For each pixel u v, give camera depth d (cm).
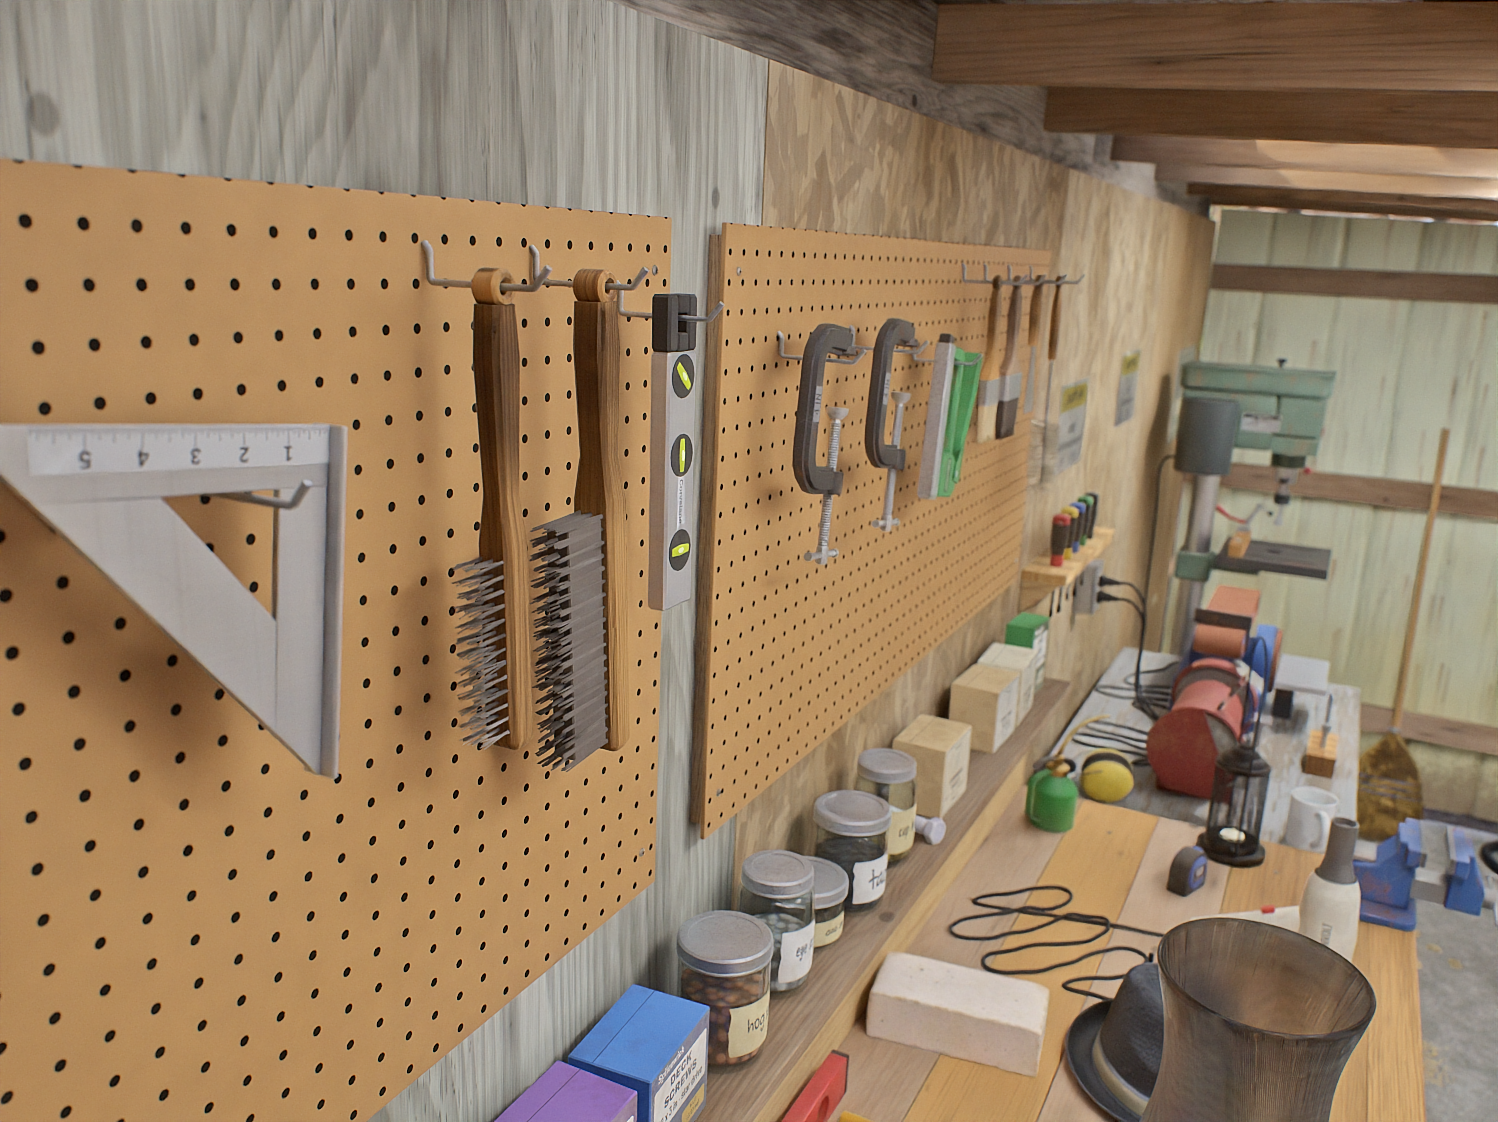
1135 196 274.1
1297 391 329.5
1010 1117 140.3
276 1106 69.7
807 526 126.9
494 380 68.4
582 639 80.0
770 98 109.8
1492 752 410.3
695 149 99.4
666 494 87.7
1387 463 410.1
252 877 65.4
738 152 106.0
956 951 173.5
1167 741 232.0
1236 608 292.4
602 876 99.4
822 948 131.4
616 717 84.2
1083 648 303.0
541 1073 99.7
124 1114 60.2
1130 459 324.2
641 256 90.6
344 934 72.6
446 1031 83.4
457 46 72.9
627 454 93.0
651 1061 96.6
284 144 62.7
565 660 79.5
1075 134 227.2
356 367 66.6
